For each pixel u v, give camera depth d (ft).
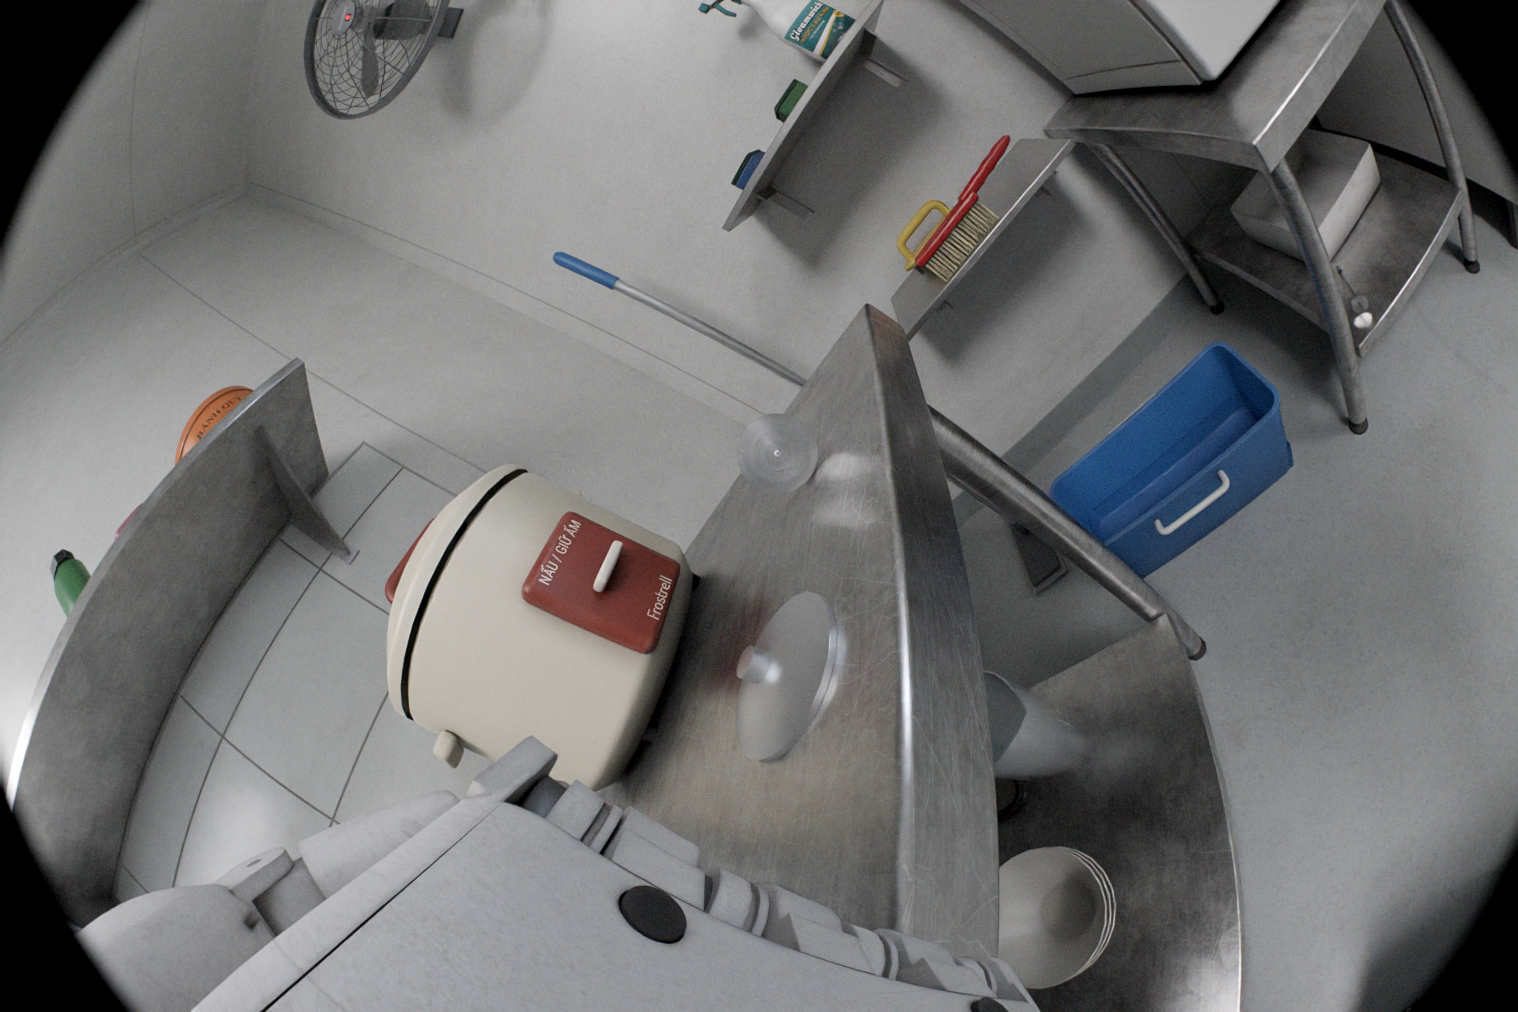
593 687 0.930
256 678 1.062
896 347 0.981
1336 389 1.251
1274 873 0.761
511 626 0.885
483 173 2.483
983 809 0.332
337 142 2.009
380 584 1.686
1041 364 3.141
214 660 0.937
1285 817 0.880
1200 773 1.035
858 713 0.416
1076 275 2.593
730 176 2.533
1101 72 1.175
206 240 1.566
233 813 0.676
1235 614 1.657
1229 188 1.624
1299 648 1.212
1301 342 1.513
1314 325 1.405
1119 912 0.971
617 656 0.968
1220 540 1.904
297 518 1.518
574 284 3.169
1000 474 1.205
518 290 3.216
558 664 0.910
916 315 2.411
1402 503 0.775
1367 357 1.015
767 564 0.874
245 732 0.908
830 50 1.638
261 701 1.032
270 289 1.949
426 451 2.220
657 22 1.749
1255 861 0.892
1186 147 0.908
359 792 1.134
